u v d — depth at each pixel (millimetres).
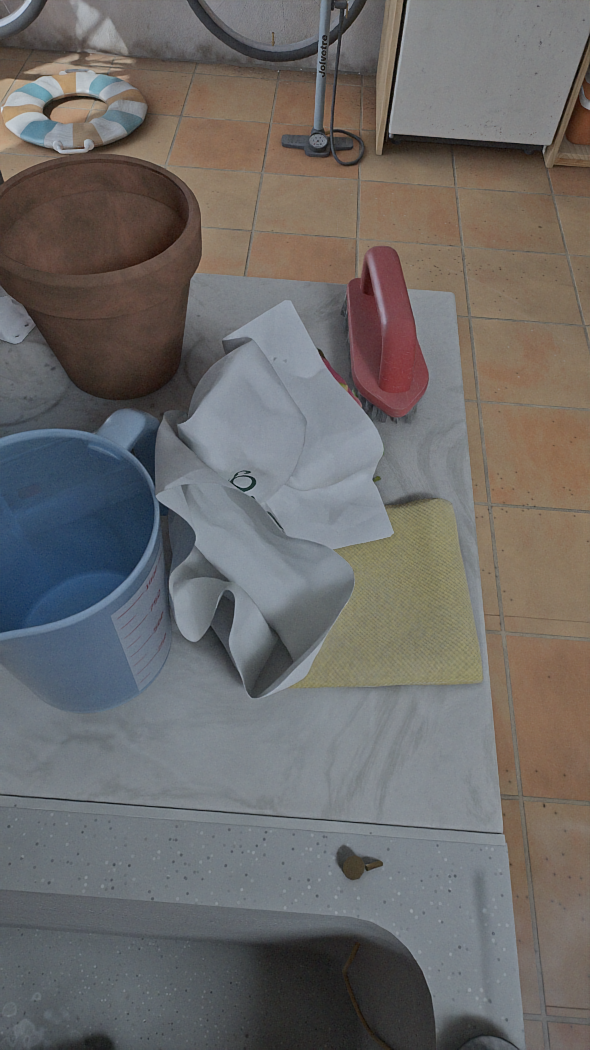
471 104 2221
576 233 2178
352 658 454
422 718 441
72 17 2610
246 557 433
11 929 599
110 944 597
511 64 2118
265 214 2168
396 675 448
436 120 2269
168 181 521
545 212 2234
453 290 2001
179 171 2280
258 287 666
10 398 575
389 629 467
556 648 1398
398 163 2359
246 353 398
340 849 397
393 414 543
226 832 400
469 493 541
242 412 390
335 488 520
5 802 403
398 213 2199
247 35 2624
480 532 1545
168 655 457
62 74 2530
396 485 542
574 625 1428
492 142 2384
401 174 2322
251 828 402
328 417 474
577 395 1790
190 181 2251
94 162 529
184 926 499
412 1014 401
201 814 404
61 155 2303
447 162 2375
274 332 472
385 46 2313
